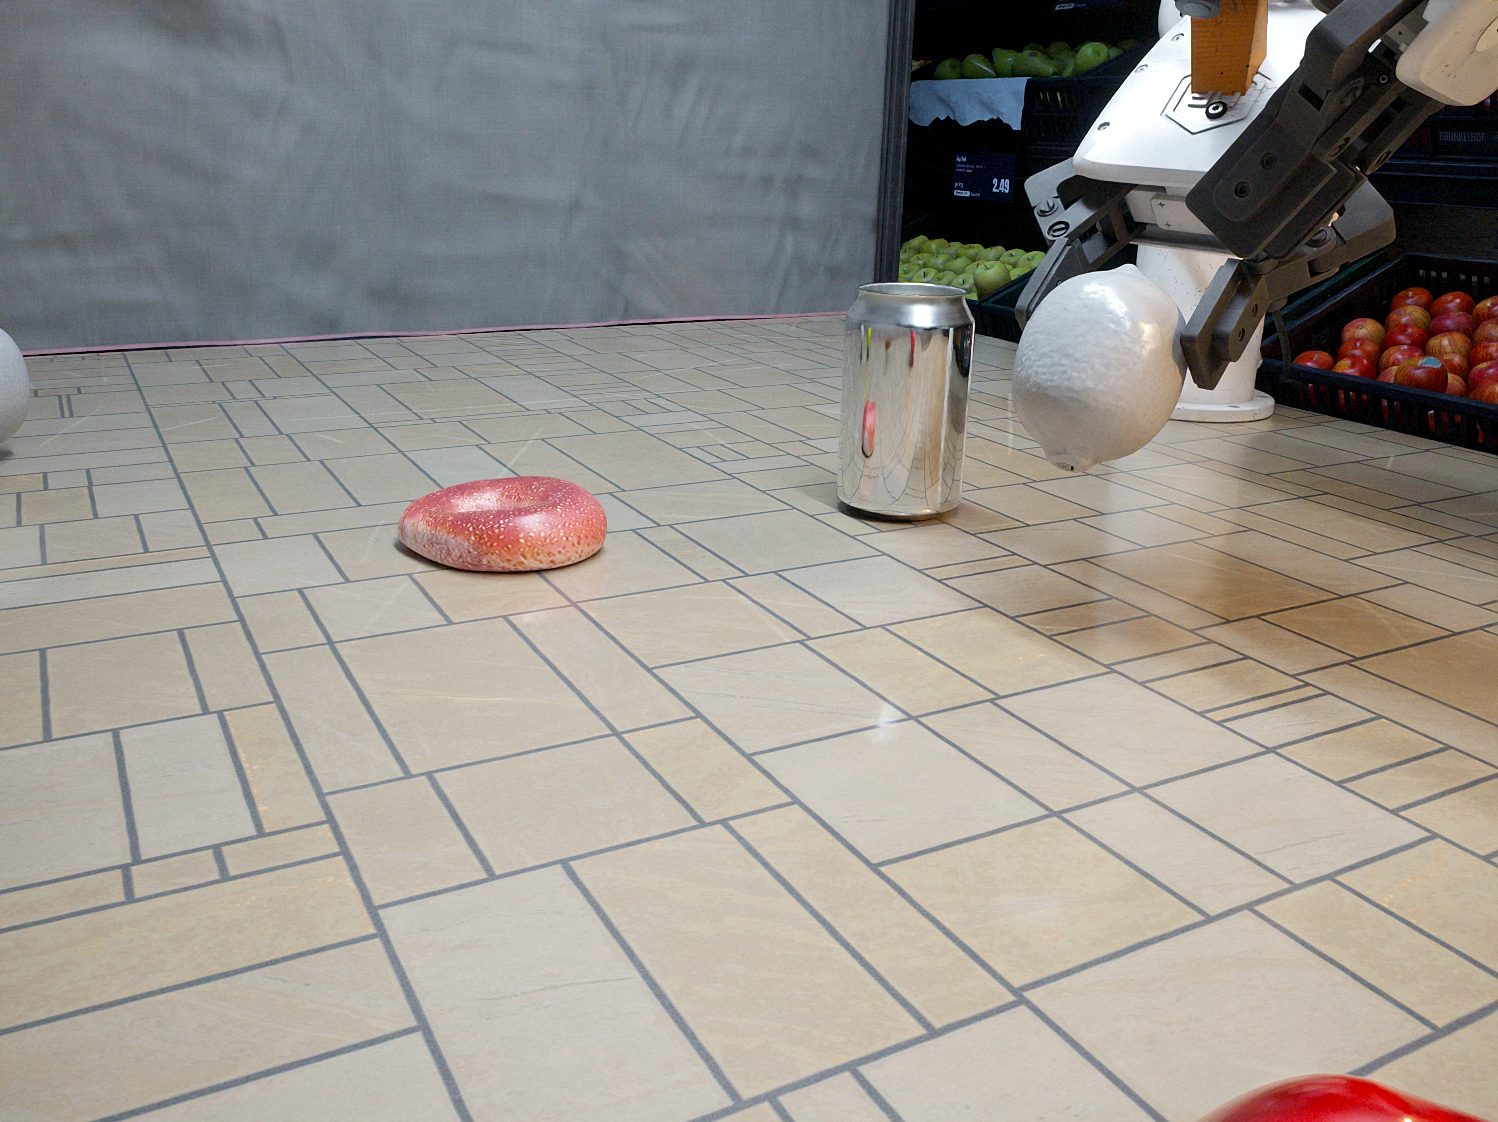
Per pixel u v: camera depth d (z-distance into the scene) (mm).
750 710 438
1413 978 305
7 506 640
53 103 1002
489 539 555
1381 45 434
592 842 354
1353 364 1923
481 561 558
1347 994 299
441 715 428
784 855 351
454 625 505
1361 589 574
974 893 335
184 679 449
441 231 1168
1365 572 598
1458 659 498
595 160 1221
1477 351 1846
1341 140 406
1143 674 476
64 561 564
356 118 1117
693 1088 264
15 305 1026
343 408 878
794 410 911
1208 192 443
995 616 530
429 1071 267
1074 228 529
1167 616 535
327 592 536
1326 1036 285
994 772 400
